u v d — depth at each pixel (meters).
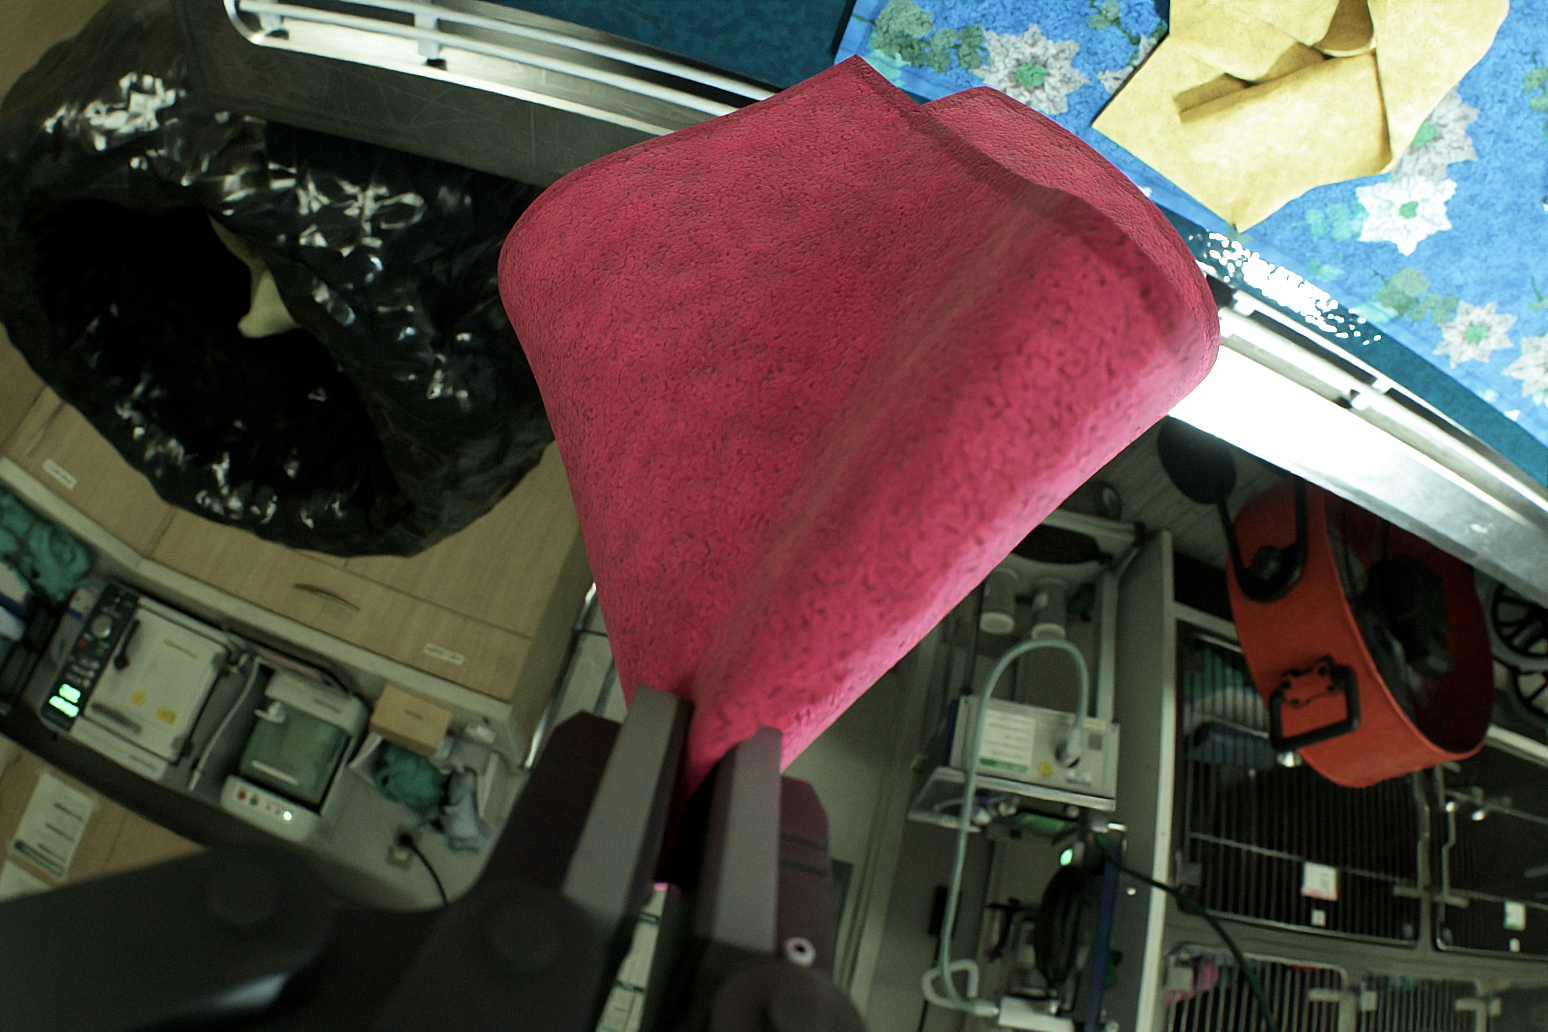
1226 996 1.860
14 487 1.327
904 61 0.293
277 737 1.704
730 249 0.134
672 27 0.307
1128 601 2.035
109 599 1.614
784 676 0.081
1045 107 0.293
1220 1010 1.396
